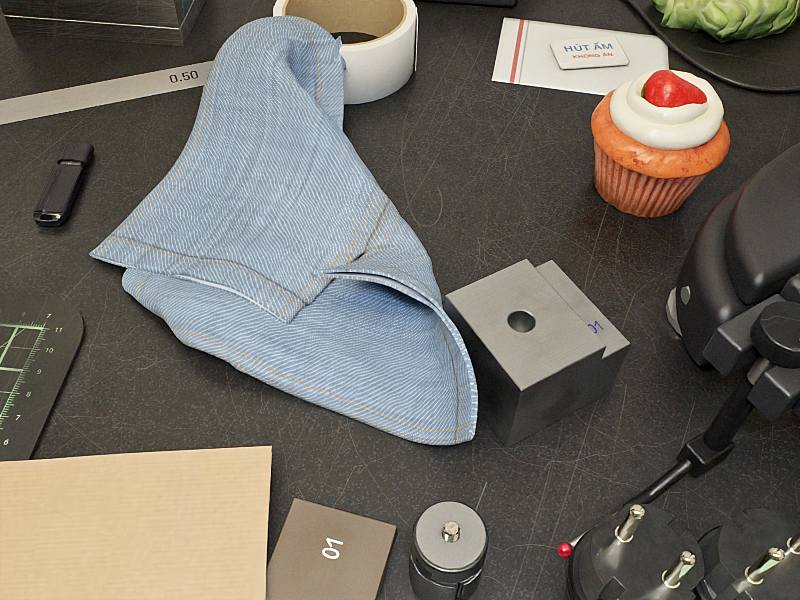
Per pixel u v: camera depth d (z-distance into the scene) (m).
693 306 0.370
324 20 0.554
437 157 0.482
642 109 0.411
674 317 0.401
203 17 0.573
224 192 0.449
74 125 0.493
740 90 0.533
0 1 0.535
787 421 0.370
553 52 0.551
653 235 0.445
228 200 0.443
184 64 0.536
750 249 0.344
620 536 0.249
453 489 0.345
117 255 0.415
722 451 0.320
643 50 0.559
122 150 0.479
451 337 0.338
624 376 0.384
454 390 0.347
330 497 0.341
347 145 0.440
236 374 0.380
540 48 0.557
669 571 0.238
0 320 0.393
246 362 0.369
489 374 0.341
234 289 0.383
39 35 0.554
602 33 0.571
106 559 0.310
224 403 0.369
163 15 0.531
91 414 0.364
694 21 0.568
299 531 0.323
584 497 0.344
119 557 0.311
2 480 0.332
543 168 0.478
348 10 0.553
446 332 0.345
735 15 0.545
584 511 0.340
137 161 0.473
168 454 0.339
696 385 0.382
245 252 0.403
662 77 0.410
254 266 0.397
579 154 0.487
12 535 0.317
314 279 0.405
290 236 0.421
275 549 0.318
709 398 0.377
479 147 0.489
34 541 0.315
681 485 0.348
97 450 0.352
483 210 0.454
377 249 0.419
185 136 0.489
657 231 0.447
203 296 0.383
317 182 0.437
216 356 0.369
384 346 0.386
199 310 0.377
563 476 0.350
